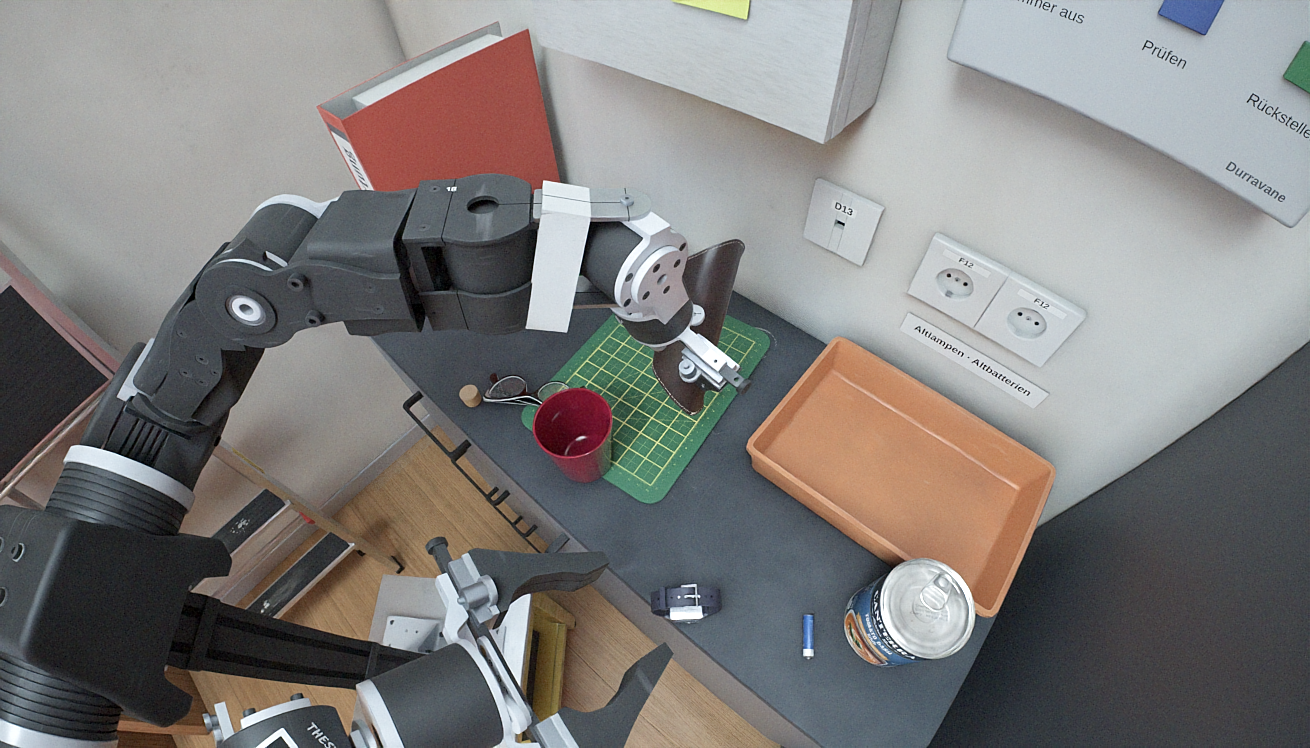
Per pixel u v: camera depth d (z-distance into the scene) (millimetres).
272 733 161
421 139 596
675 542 554
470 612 260
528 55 647
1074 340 442
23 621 187
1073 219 375
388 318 267
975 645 473
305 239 254
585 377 678
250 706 1162
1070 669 364
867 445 607
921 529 545
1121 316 393
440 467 1591
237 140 794
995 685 463
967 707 484
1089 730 290
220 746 153
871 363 618
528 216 265
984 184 412
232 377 296
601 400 550
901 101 414
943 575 416
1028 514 502
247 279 233
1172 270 337
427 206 263
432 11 781
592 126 726
